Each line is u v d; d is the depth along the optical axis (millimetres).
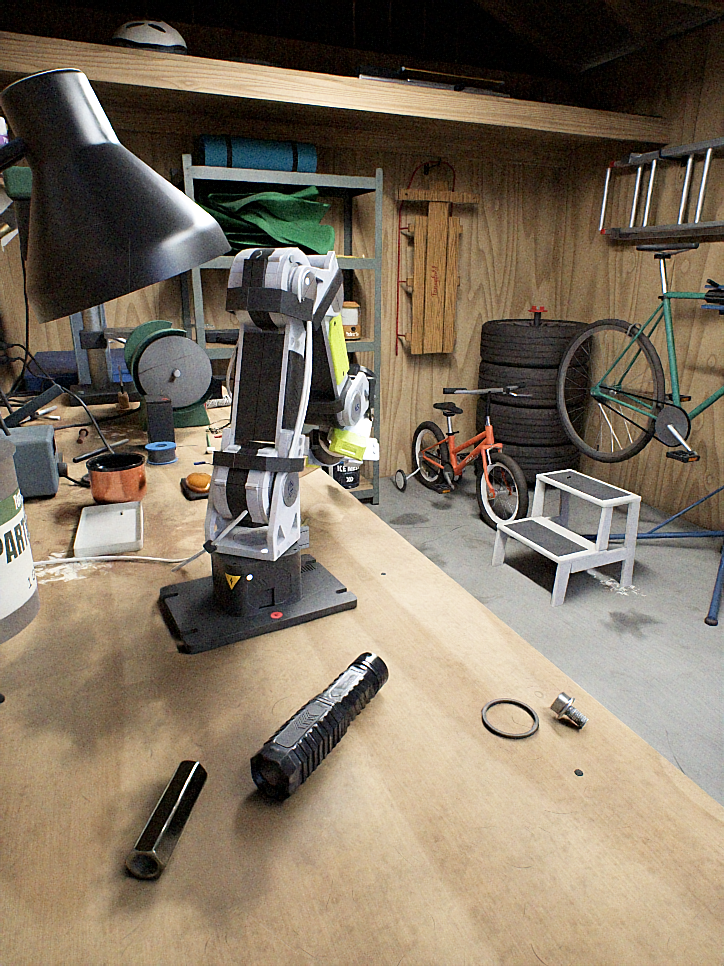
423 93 2504
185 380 1312
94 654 571
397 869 367
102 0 2713
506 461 2924
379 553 778
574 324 3606
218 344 2984
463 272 3696
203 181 2863
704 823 398
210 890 353
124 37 2139
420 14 3257
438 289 3494
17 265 2798
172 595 660
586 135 2865
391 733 475
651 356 2684
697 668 2028
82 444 1261
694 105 2905
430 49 3330
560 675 544
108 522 863
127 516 884
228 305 593
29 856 374
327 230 2809
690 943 327
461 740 468
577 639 2186
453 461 3399
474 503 3467
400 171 3366
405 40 3265
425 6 3255
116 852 377
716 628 2257
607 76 3345
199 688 524
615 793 421
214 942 327
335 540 815
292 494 622
